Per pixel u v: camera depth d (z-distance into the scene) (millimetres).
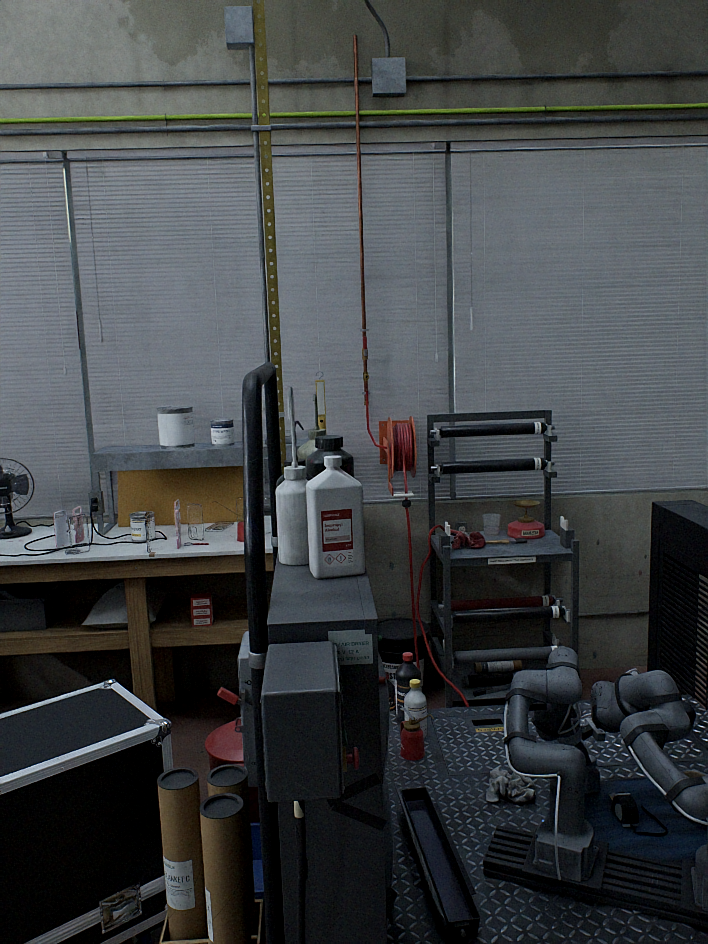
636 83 3839
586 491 4172
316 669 1233
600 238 3975
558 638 4276
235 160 3825
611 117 3833
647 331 4064
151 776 2272
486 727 2658
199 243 3881
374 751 1401
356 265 3939
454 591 4203
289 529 1678
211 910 1847
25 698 4173
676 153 3931
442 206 3910
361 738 1395
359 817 1419
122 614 3588
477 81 3799
